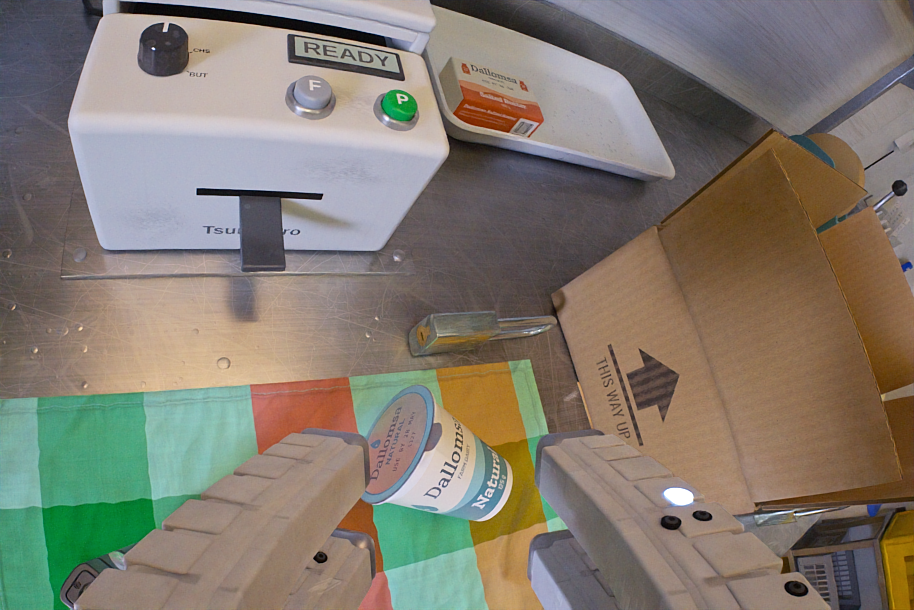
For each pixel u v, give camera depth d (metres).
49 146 0.264
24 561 0.180
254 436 0.269
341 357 0.315
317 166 0.240
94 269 0.252
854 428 0.201
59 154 0.266
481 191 0.437
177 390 0.257
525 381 0.376
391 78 0.255
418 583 0.278
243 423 0.269
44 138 0.264
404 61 0.269
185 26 0.206
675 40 0.697
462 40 0.519
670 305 0.316
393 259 0.357
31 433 0.206
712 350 0.289
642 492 0.084
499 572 0.304
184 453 0.246
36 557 0.184
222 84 0.203
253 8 0.225
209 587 0.057
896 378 0.384
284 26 0.366
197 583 0.056
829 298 0.210
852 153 0.707
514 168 0.474
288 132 0.214
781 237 0.233
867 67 0.776
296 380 0.295
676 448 0.318
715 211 0.273
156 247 0.269
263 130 0.208
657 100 0.746
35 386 0.217
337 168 0.246
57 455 0.210
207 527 0.070
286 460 0.099
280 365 0.294
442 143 0.255
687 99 0.761
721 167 0.771
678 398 0.315
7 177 0.242
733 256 0.266
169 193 0.226
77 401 0.226
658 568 0.062
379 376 0.322
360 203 0.283
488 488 0.270
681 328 0.310
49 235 0.248
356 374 0.315
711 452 0.293
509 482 0.283
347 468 0.104
